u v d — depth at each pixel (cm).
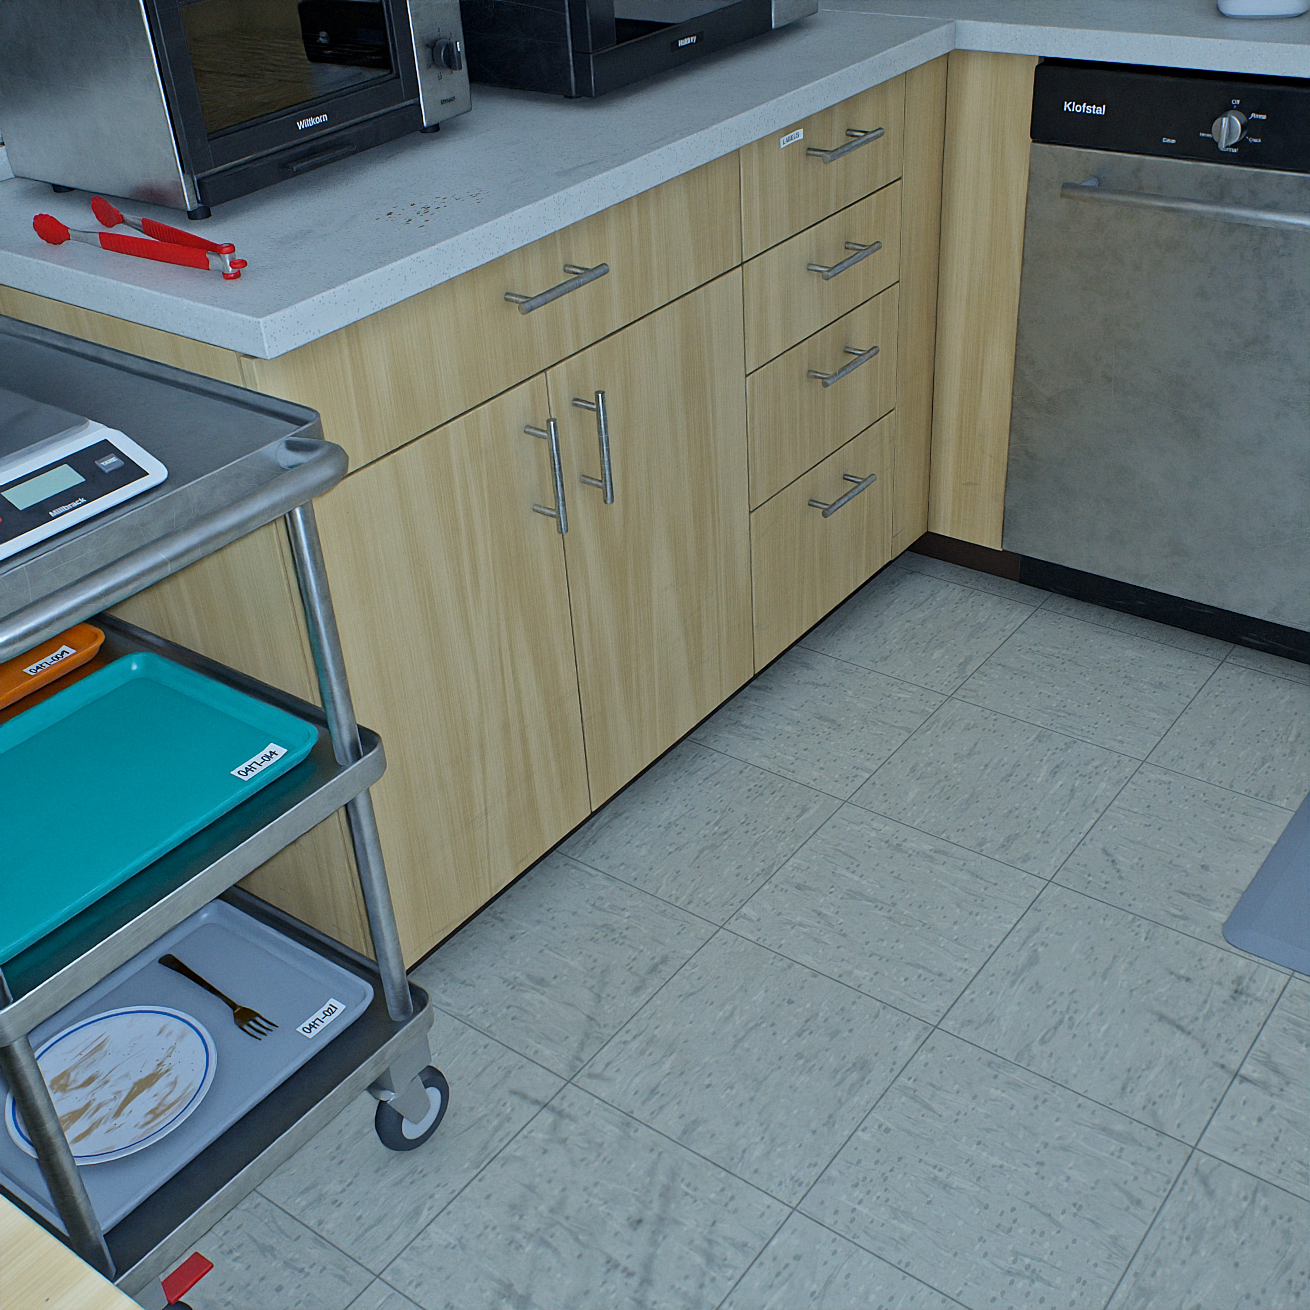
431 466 160.8
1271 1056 177.4
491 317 161.6
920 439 250.9
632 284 179.0
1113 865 205.5
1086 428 234.2
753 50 208.6
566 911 204.2
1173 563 236.0
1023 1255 157.9
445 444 161.5
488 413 165.5
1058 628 253.9
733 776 226.2
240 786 138.9
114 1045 160.7
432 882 181.3
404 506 159.3
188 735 149.2
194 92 151.0
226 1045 160.4
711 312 193.3
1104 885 202.4
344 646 158.2
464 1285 158.8
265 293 140.2
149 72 149.3
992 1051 180.2
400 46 171.0
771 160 194.3
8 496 115.4
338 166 173.5
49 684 158.9
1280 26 200.2
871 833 213.7
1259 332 211.9
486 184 164.6
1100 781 220.3
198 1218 142.6
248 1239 165.0
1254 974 188.0
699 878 208.1
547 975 194.6
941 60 220.9
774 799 221.2
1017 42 212.6
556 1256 160.9
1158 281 217.0
